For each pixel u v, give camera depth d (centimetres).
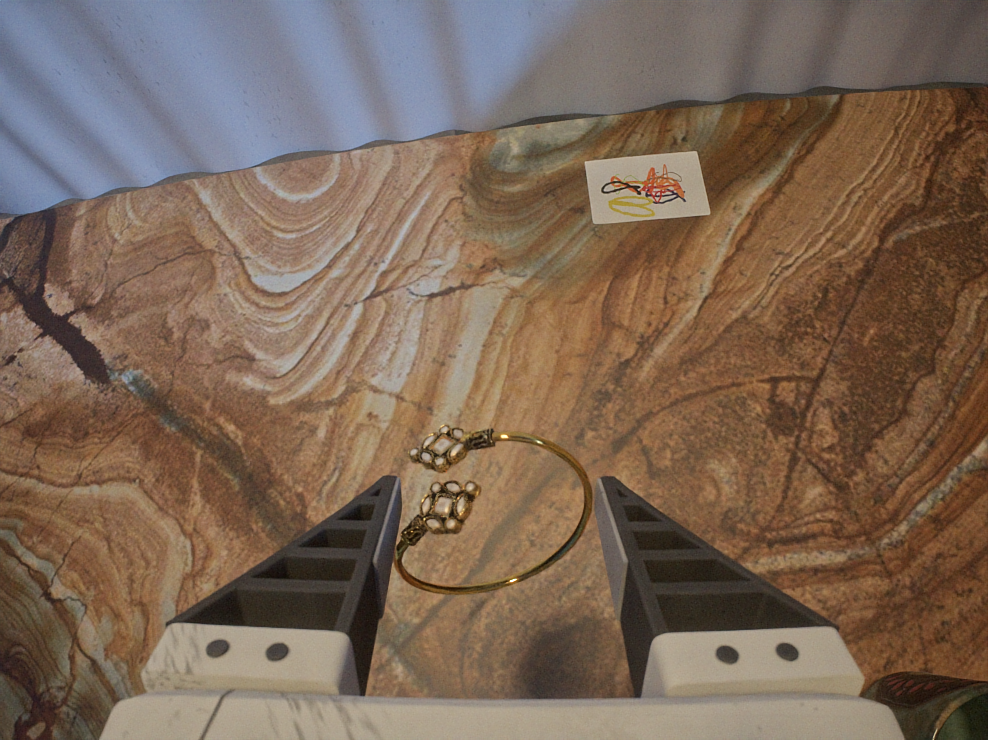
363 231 58.9
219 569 49.5
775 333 49.6
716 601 13.0
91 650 48.6
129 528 51.9
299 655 11.3
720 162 55.9
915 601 41.2
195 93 54.0
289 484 51.2
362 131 61.1
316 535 15.2
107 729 9.5
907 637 40.4
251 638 11.7
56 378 58.5
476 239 56.7
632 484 47.2
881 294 49.4
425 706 9.7
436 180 59.7
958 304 48.0
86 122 56.0
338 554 14.4
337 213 60.1
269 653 11.3
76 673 48.1
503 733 9.3
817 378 47.8
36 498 54.3
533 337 52.6
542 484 48.2
